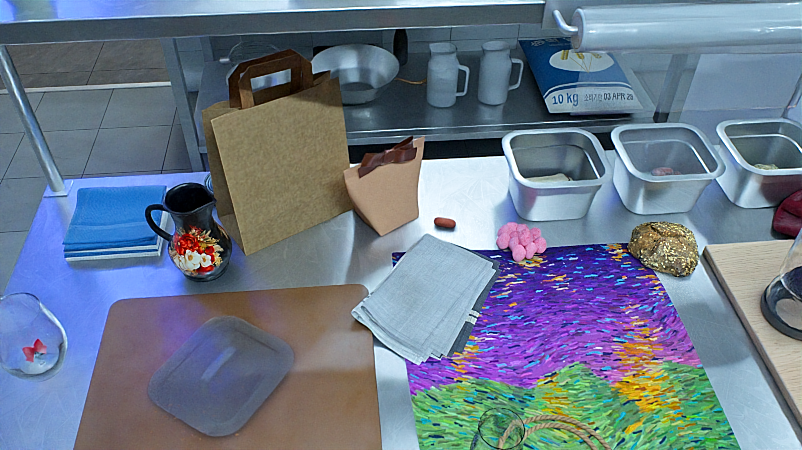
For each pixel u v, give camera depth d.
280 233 1.189
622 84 2.658
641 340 1.052
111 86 3.129
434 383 0.994
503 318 1.080
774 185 1.225
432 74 2.857
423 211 1.256
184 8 0.807
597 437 0.929
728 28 0.801
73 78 3.177
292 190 1.159
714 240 1.210
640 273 1.150
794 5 0.812
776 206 1.272
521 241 1.160
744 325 1.072
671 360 1.027
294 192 1.163
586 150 1.272
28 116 1.165
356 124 2.600
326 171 1.181
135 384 0.972
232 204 1.184
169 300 1.082
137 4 0.814
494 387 0.990
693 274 1.152
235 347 1.019
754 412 0.966
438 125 2.601
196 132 2.480
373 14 0.821
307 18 0.816
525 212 1.225
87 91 3.101
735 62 2.109
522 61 2.939
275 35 2.961
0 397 0.970
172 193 1.065
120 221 1.191
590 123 2.622
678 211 1.254
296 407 0.949
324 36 2.987
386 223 1.207
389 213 1.205
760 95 2.092
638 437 0.936
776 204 1.266
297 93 1.069
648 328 1.069
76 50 3.356
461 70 2.881
